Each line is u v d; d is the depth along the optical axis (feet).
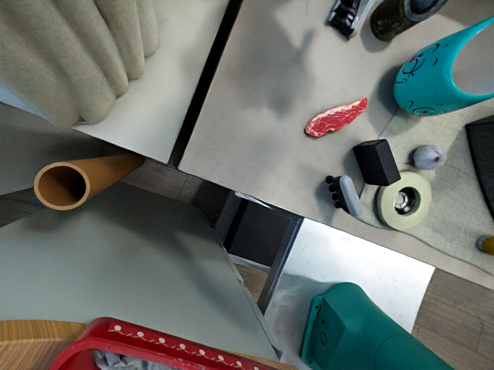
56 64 0.929
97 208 2.344
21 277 1.147
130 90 1.462
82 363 0.917
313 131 1.602
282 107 1.571
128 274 1.455
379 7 1.602
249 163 1.566
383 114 1.736
